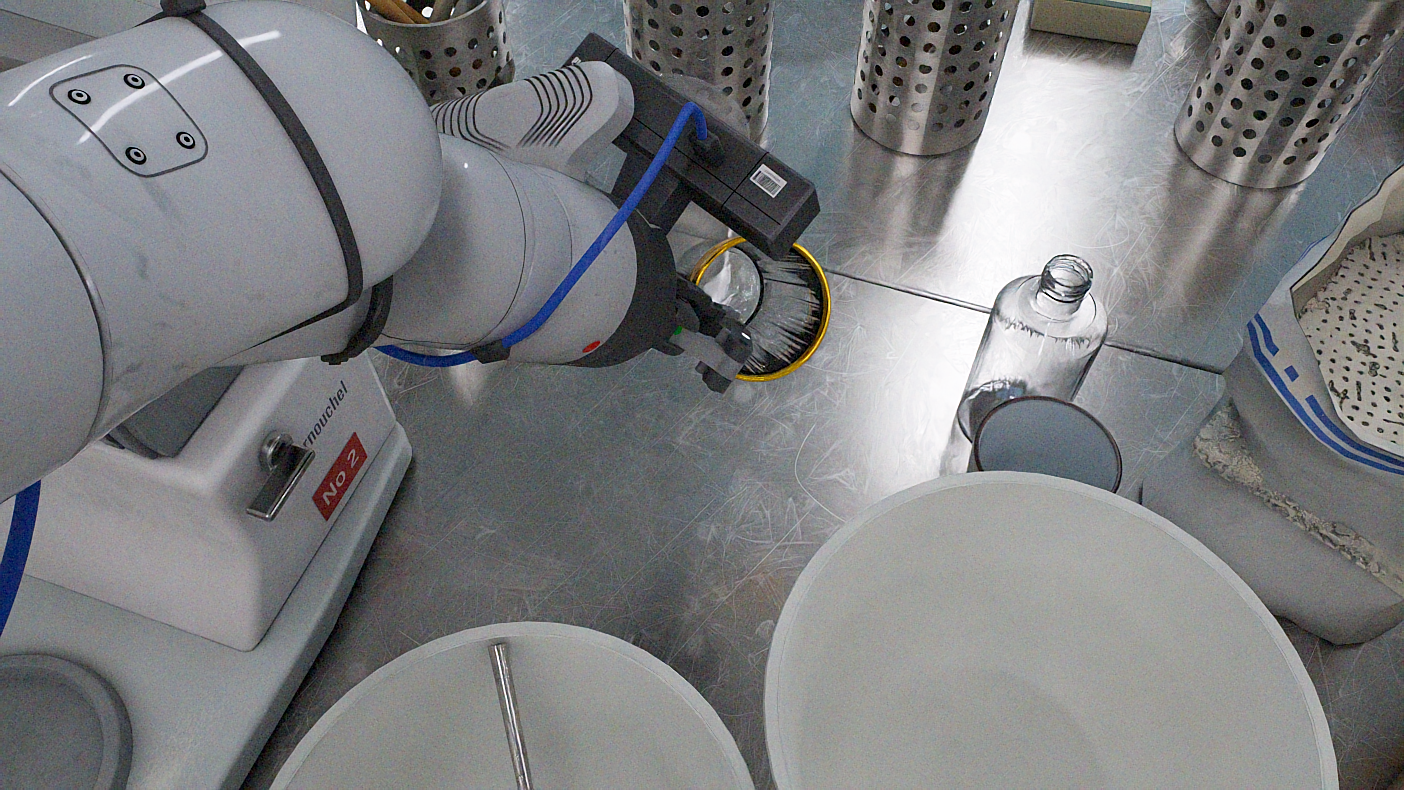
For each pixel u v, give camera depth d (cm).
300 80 23.3
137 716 60.7
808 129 93.3
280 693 62.2
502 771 60.6
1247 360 60.5
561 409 76.7
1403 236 75.0
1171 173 90.5
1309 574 63.4
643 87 44.8
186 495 55.3
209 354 21.4
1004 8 80.9
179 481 54.6
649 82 44.8
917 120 88.3
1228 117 86.0
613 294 40.2
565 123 40.8
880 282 83.8
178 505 56.8
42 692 61.2
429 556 70.1
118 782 58.0
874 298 82.6
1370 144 92.6
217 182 21.0
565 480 73.4
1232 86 84.4
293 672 62.9
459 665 55.2
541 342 38.8
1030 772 61.9
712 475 73.7
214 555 60.4
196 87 21.4
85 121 19.3
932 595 65.0
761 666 66.1
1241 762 55.9
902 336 80.6
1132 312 82.0
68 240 17.9
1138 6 97.3
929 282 83.6
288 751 63.0
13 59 38.7
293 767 50.7
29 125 18.6
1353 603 62.9
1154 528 57.4
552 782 60.8
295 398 59.2
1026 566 63.5
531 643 55.0
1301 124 83.6
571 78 40.6
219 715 60.8
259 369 58.2
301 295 22.9
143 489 56.7
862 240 86.0
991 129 93.4
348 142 23.9
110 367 18.8
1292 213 87.9
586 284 38.4
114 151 19.4
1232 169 88.6
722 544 70.7
